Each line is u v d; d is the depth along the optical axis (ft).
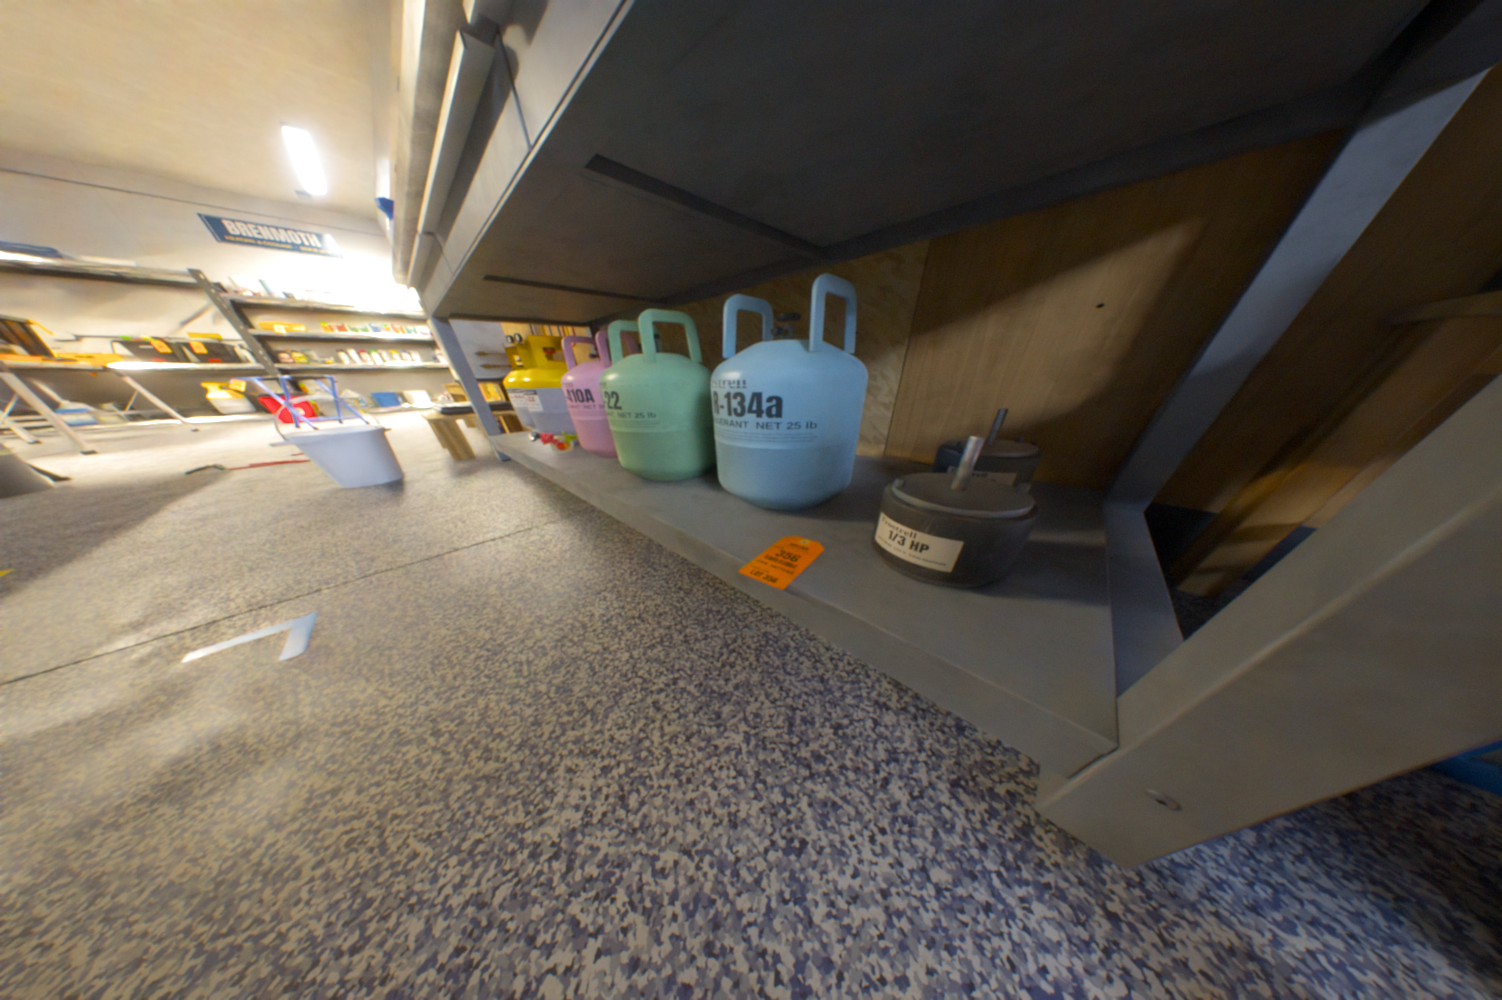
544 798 0.921
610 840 0.833
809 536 1.488
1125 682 0.816
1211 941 0.660
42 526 2.964
